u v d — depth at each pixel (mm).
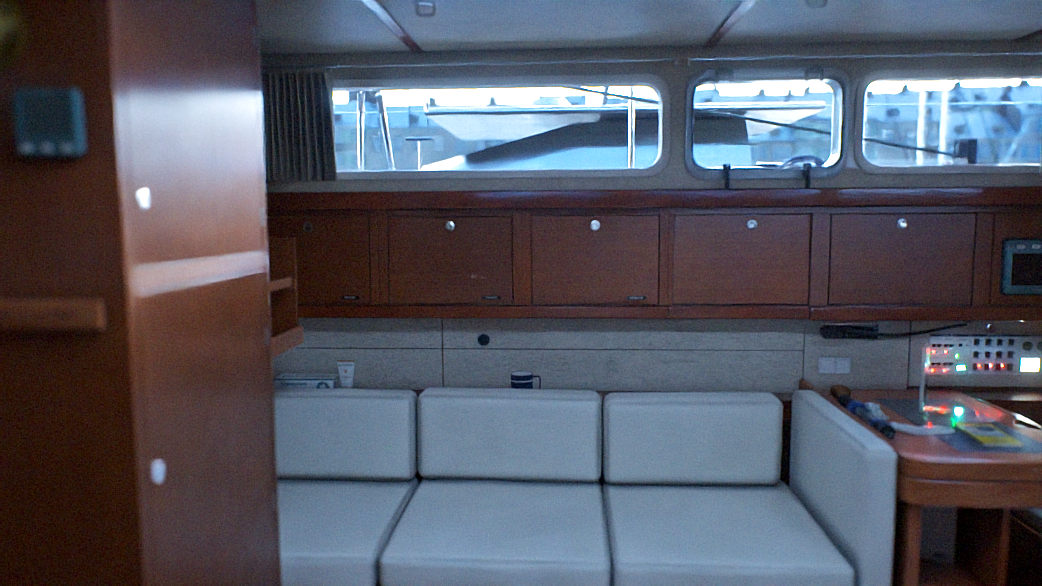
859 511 2030
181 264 1529
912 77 2574
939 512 2211
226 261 1731
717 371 2882
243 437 1822
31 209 1335
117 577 1399
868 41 2562
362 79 2692
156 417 1437
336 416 2658
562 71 2652
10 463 1389
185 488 1546
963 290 2681
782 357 2861
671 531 2251
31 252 1344
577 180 2688
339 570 2109
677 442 2573
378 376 2968
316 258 2817
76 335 1355
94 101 1308
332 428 2662
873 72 2580
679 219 2718
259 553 1917
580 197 2682
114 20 1303
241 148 1810
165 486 1469
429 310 2798
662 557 2081
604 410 2600
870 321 2826
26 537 1402
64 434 1376
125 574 1397
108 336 1351
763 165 2590
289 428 2665
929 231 2668
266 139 2695
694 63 2621
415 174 2715
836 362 2843
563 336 2905
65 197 1329
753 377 2876
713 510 2405
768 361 2866
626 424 2573
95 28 1295
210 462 1654
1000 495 1937
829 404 2434
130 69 1351
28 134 1306
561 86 2691
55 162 1324
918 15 2219
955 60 2566
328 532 2279
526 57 2655
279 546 2050
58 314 1306
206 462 1636
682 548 2133
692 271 2735
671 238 2727
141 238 1386
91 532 1393
